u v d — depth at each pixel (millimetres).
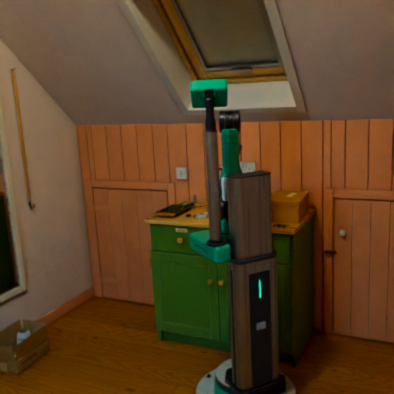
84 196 3632
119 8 2449
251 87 2919
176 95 2915
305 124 2831
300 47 2366
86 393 2562
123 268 3604
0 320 3001
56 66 2987
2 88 2930
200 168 3178
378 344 2883
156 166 3314
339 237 2873
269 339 2250
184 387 2568
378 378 2555
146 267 3513
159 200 3345
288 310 2620
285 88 2821
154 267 2931
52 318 3394
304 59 2425
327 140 2797
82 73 2981
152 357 2874
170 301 2943
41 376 2740
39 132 3214
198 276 2821
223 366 2479
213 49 2840
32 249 3209
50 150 3312
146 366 2783
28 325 3044
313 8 2156
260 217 2135
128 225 3501
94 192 3567
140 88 2962
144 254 3496
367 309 2895
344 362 2717
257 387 2264
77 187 3576
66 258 3507
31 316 3230
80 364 2841
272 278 2200
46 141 3275
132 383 2628
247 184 2078
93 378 2694
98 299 3728
